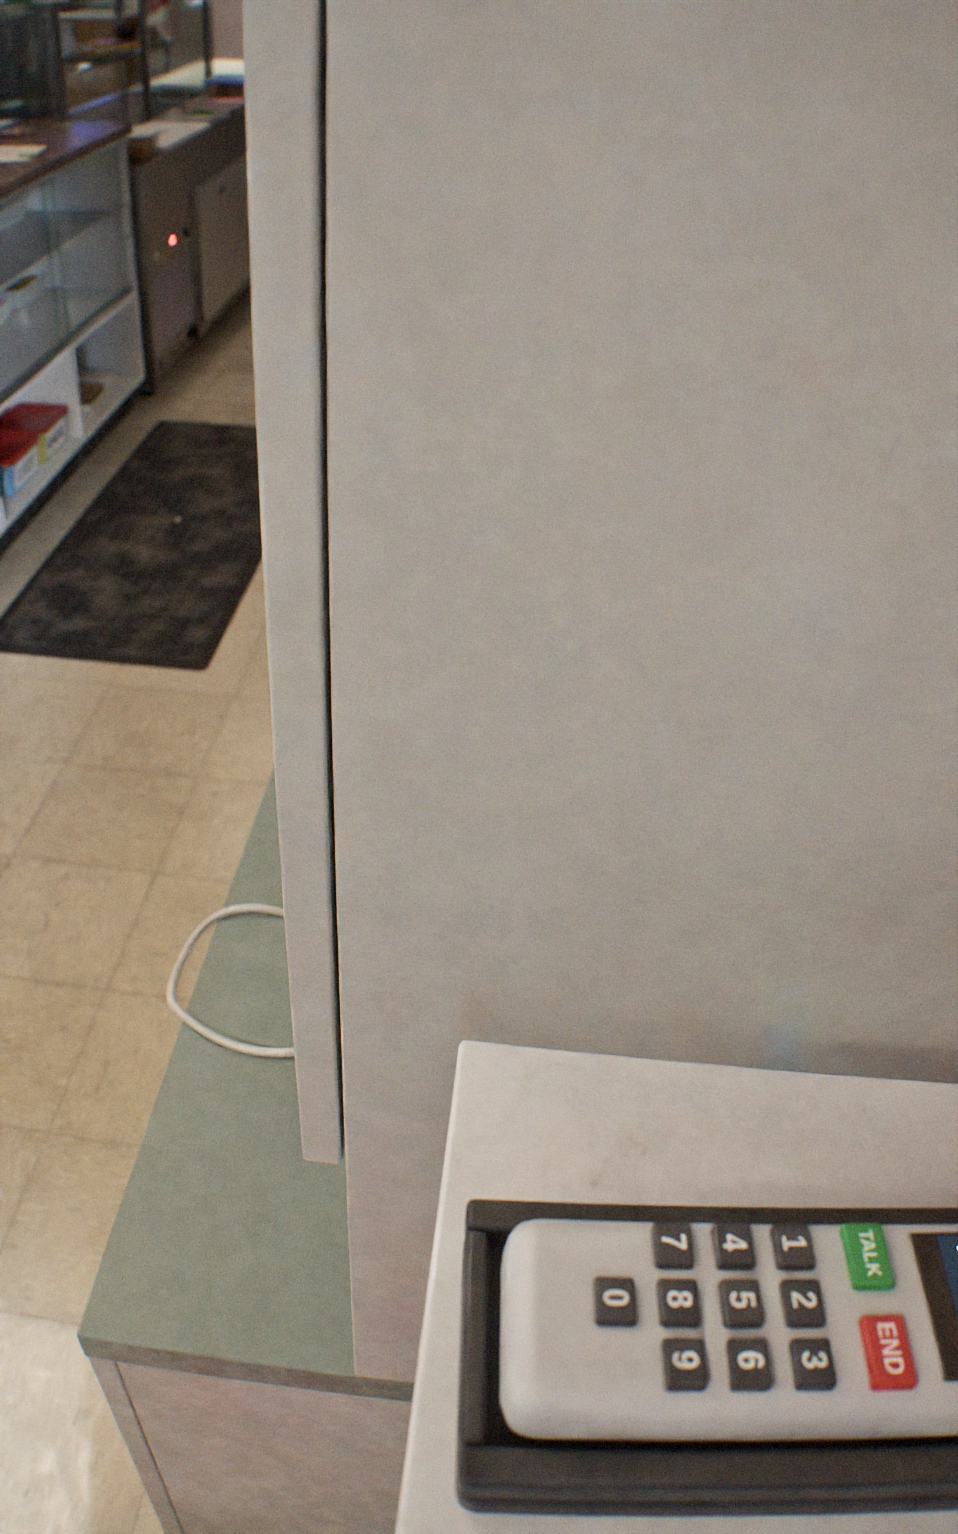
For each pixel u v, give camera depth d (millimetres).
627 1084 351
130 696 2698
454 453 309
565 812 381
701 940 412
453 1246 305
